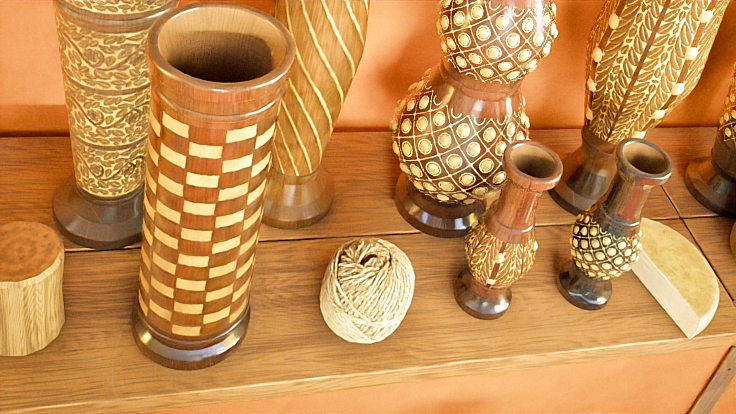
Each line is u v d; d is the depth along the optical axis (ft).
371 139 3.230
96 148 2.420
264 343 2.439
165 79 1.819
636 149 2.609
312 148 2.690
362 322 2.396
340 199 2.949
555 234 3.031
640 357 2.784
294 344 2.457
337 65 2.471
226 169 1.957
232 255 2.147
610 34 2.781
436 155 2.665
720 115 3.816
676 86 2.755
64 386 2.216
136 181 2.575
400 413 2.611
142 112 2.398
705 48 2.735
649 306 2.853
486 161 2.663
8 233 2.208
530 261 2.560
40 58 2.779
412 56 3.170
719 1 2.623
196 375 2.317
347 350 2.477
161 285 2.178
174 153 1.933
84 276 2.492
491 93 2.617
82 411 2.206
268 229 2.776
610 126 2.938
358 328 2.415
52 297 2.216
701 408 3.078
